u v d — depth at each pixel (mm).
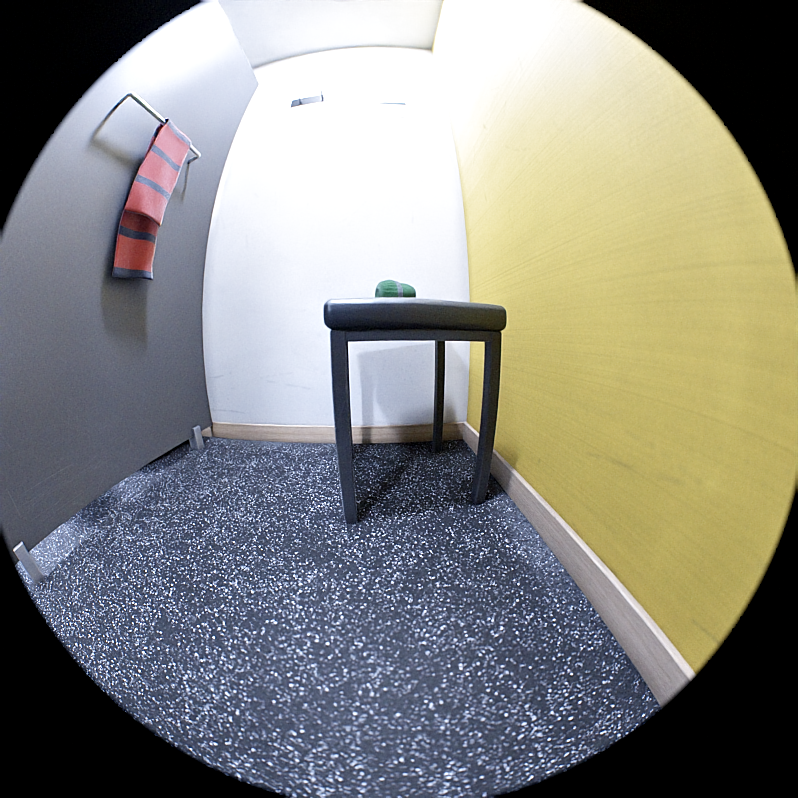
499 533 406
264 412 871
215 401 852
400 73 578
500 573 305
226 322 801
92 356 266
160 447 526
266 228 746
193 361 733
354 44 449
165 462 586
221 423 856
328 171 715
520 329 513
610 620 122
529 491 439
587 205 229
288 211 739
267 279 785
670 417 145
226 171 663
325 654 172
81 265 172
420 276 815
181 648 93
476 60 268
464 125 559
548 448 407
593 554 223
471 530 429
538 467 436
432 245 795
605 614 138
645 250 153
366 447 863
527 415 494
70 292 159
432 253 801
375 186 741
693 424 109
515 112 282
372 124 670
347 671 150
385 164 721
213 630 153
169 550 265
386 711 92
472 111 463
